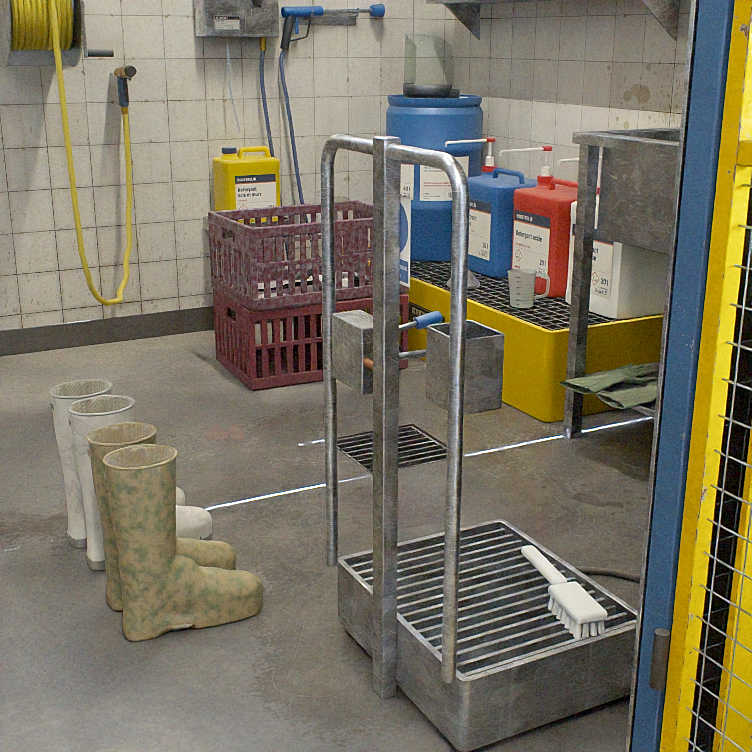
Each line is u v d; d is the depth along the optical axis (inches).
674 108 133.93
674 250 54.39
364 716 73.34
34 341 157.50
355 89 170.80
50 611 86.67
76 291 158.56
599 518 103.75
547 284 142.18
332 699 75.22
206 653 80.79
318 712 73.76
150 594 81.40
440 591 78.80
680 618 58.14
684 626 57.94
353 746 70.23
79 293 158.85
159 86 156.01
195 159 161.57
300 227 136.73
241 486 110.91
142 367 150.89
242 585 85.00
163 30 154.07
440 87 159.77
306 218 168.26
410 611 76.42
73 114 151.39
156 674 78.11
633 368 123.45
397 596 78.51
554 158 157.21
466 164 162.00
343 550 97.14
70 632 83.61
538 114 159.15
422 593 78.03
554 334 125.21
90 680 77.37
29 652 80.88
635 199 110.51
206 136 161.39
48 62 147.47
